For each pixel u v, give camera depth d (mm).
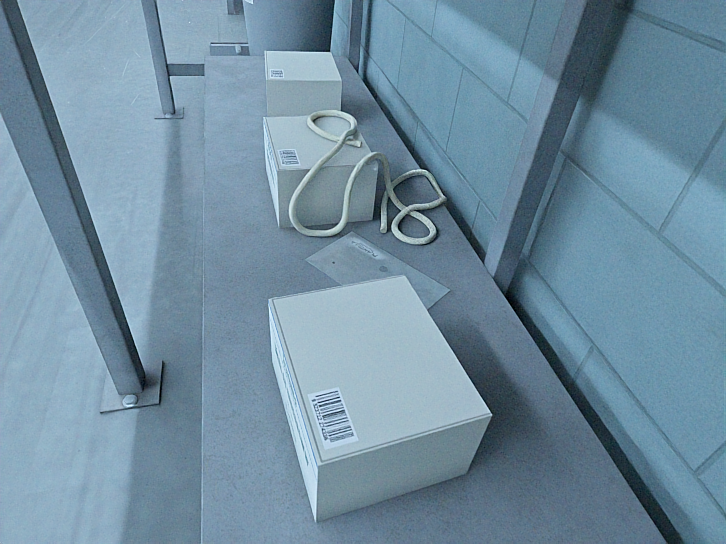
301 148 884
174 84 1880
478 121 978
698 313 537
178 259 1096
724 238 500
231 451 559
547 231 790
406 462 484
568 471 569
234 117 1247
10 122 503
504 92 874
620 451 676
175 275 1055
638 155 596
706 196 514
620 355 658
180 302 994
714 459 535
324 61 1264
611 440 692
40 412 785
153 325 942
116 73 1926
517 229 771
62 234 598
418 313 581
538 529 516
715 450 533
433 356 532
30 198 1236
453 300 779
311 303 582
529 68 795
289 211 844
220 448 561
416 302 595
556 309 787
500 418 617
